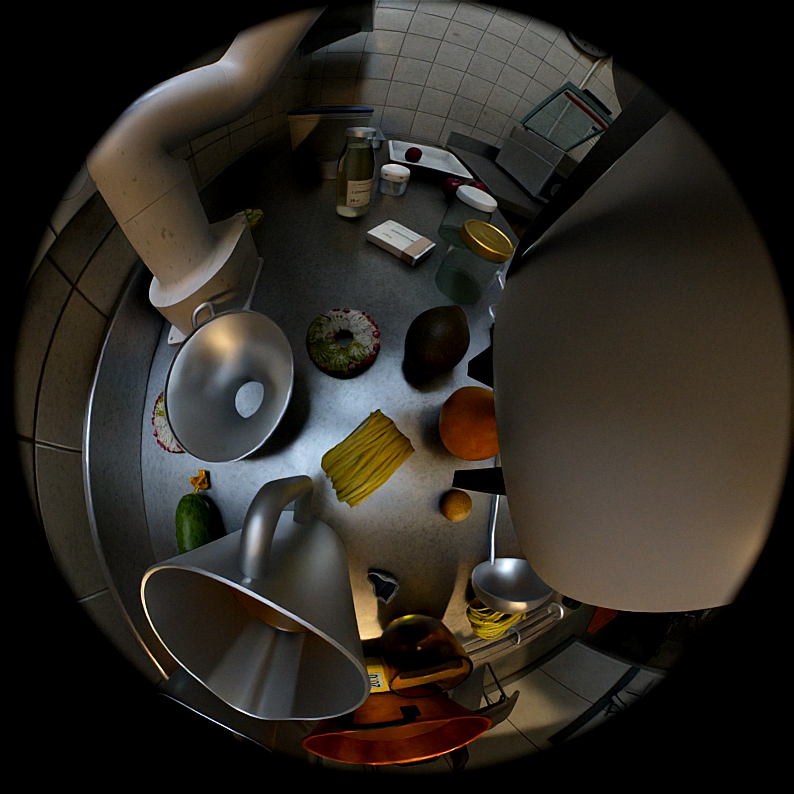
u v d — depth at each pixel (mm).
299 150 319
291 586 59
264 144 276
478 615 146
